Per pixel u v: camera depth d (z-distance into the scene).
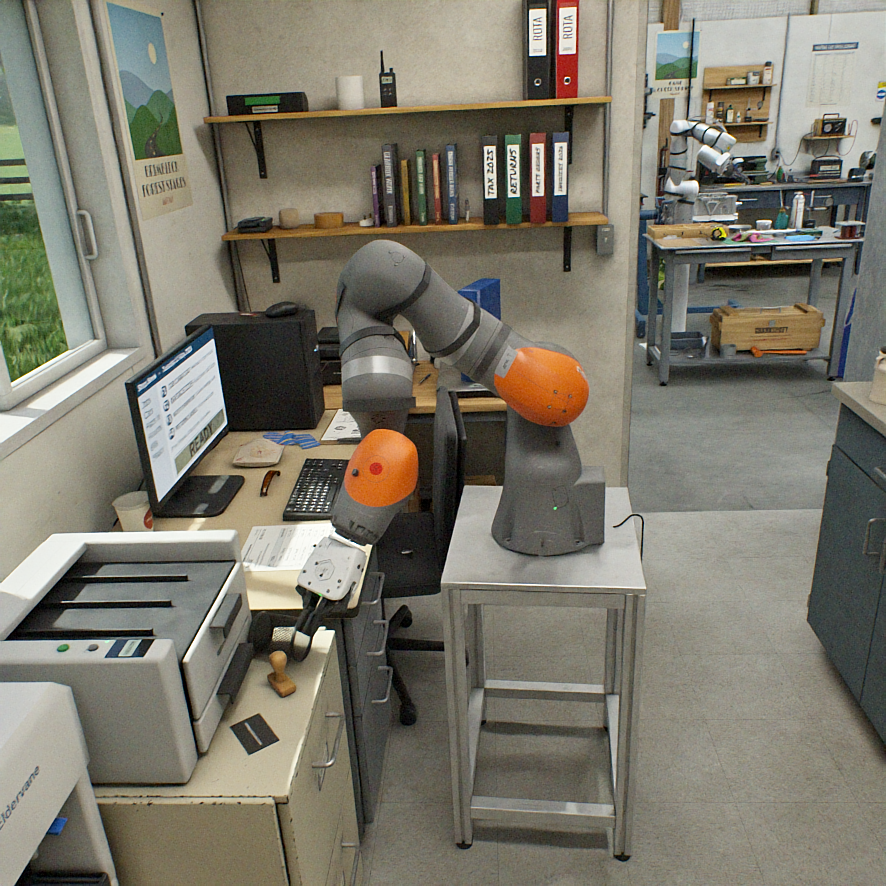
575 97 2.711
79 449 1.989
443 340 1.605
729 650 2.639
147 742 1.232
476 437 3.460
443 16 2.855
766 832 1.978
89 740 1.236
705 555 3.200
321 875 1.458
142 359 2.364
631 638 1.681
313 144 3.037
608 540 1.816
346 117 2.996
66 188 2.142
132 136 2.334
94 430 2.067
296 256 3.200
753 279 8.075
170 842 1.269
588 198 3.067
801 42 7.756
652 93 7.983
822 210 8.330
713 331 5.319
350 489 1.439
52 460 1.865
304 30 2.892
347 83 2.793
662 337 5.036
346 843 1.654
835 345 5.001
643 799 2.090
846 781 2.113
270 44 2.914
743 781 2.129
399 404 1.502
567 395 1.617
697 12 7.810
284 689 1.448
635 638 1.681
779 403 4.760
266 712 1.418
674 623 2.791
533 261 3.166
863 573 2.191
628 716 1.765
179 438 2.030
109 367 2.157
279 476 2.290
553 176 2.784
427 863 1.941
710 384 5.139
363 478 1.432
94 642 1.218
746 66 7.836
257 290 3.259
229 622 1.361
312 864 1.391
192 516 2.071
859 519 2.206
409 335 3.147
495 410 2.789
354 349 1.514
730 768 2.173
